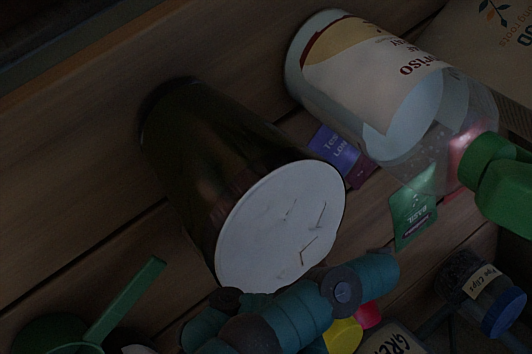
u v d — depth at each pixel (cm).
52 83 30.9
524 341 89.9
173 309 46.7
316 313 17.4
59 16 99.0
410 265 68.5
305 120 44.1
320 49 36.4
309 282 18.0
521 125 42.5
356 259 19.3
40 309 38.4
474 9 44.9
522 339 90.2
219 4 34.2
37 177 33.1
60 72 31.4
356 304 18.1
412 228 63.2
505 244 93.6
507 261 96.0
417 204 60.9
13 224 33.8
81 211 36.2
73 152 33.7
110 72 32.4
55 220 35.4
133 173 37.1
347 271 18.2
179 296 46.3
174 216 41.3
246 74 38.3
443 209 66.0
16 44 96.4
